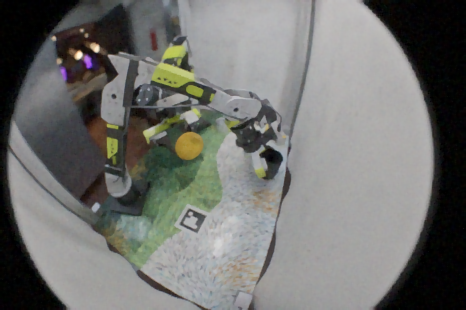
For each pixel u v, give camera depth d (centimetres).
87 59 560.4
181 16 46.4
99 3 76.3
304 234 20.0
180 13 45.2
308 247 15.9
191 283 28.5
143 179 52.9
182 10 44.4
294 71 50.1
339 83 16.1
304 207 24.5
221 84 74.2
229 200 46.5
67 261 10.2
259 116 31.8
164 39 118.7
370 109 9.3
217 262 32.9
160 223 40.8
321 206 18.0
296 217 27.1
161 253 34.1
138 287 21.7
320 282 8.2
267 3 35.6
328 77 23.4
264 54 54.8
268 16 40.3
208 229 39.8
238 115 30.6
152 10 92.1
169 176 53.9
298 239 21.6
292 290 11.8
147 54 138.1
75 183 107.4
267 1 34.8
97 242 28.9
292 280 13.7
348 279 5.3
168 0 86.6
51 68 50.1
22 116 38.4
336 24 14.6
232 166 56.6
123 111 23.6
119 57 16.5
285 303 11.3
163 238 37.4
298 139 46.2
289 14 35.5
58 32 53.6
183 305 20.4
